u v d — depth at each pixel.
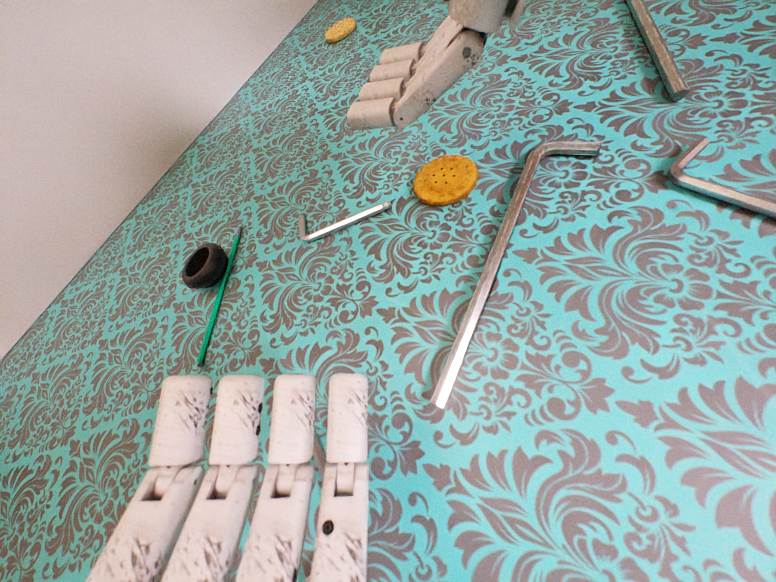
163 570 0.081
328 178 0.289
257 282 0.257
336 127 0.327
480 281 0.177
